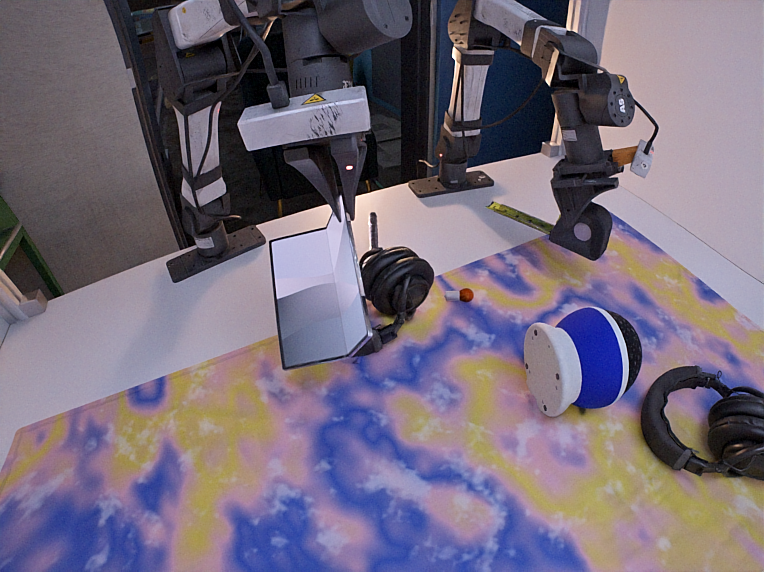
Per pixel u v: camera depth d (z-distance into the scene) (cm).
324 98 25.9
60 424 46.2
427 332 60.7
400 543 38.0
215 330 61.3
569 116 49.8
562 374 41.7
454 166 88.5
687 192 79.2
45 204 98.9
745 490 38.2
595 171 51.1
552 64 46.6
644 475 41.2
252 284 69.4
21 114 83.7
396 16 27.5
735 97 61.9
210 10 35.4
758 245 66.6
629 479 41.2
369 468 44.8
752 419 36.5
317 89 31.9
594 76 43.3
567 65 46.2
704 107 67.7
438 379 53.7
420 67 141.3
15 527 36.4
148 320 62.7
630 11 73.2
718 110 65.3
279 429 48.6
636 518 37.3
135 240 123.5
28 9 74.7
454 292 64.5
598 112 44.0
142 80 170.5
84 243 113.2
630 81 81.8
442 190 90.9
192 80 45.2
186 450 45.5
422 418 49.9
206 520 38.8
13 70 78.7
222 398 51.8
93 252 116.8
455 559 36.3
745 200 66.5
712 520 36.0
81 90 87.6
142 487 40.9
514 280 69.2
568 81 50.9
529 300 65.4
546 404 46.7
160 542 36.1
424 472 44.3
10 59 77.5
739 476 38.5
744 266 70.6
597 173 53.1
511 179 97.8
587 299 65.3
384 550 37.4
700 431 44.6
